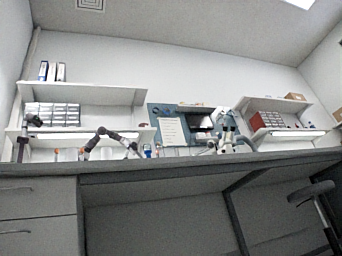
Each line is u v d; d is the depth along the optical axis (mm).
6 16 1292
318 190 1220
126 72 2050
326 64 2888
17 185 698
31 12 1859
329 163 1650
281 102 2265
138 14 2136
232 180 1375
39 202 694
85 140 1420
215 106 2011
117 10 2051
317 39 2886
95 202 1189
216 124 2009
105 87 1573
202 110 2011
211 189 1468
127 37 2347
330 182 1241
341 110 2545
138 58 2221
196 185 1291
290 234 1623
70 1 1868
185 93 2140
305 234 1665
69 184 759
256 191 1682
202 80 2346
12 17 1402
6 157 1253
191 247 1296
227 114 2074
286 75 3097
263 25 2536
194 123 1877
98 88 1566
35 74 1712
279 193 1743
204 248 1316
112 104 1755
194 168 975
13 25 1434
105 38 2247
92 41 2157
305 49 3029
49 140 1331
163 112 1855
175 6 2137
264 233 1497
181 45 2594
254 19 2439
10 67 1424
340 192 1772
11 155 1283
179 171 943
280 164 1161
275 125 2041
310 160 1266
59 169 744
